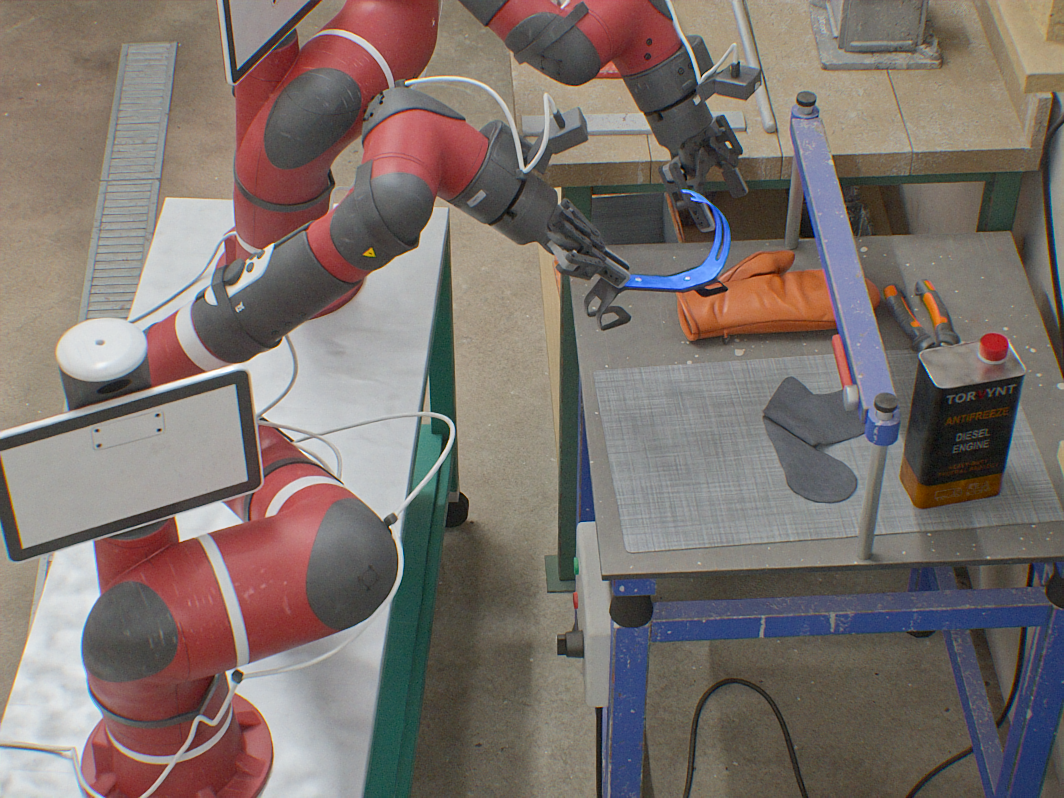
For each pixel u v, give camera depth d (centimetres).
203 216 306.3
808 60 297.6
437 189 223.4
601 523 244.8
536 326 386.6
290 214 279.8
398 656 299.7
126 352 191.3
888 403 224.5
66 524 200.7
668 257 281.1
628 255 281.4
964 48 299.7
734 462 252.0
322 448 270.3
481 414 369.2
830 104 289.6
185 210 307.3
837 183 257.1
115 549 205.2
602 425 257.1
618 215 358.4
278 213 279.3
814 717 319.3
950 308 273.1
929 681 324.4
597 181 282.1
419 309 290.6
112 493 200.7
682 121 258.2
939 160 282.7
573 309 273.4
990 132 284.6
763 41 301.3
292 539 205.3
